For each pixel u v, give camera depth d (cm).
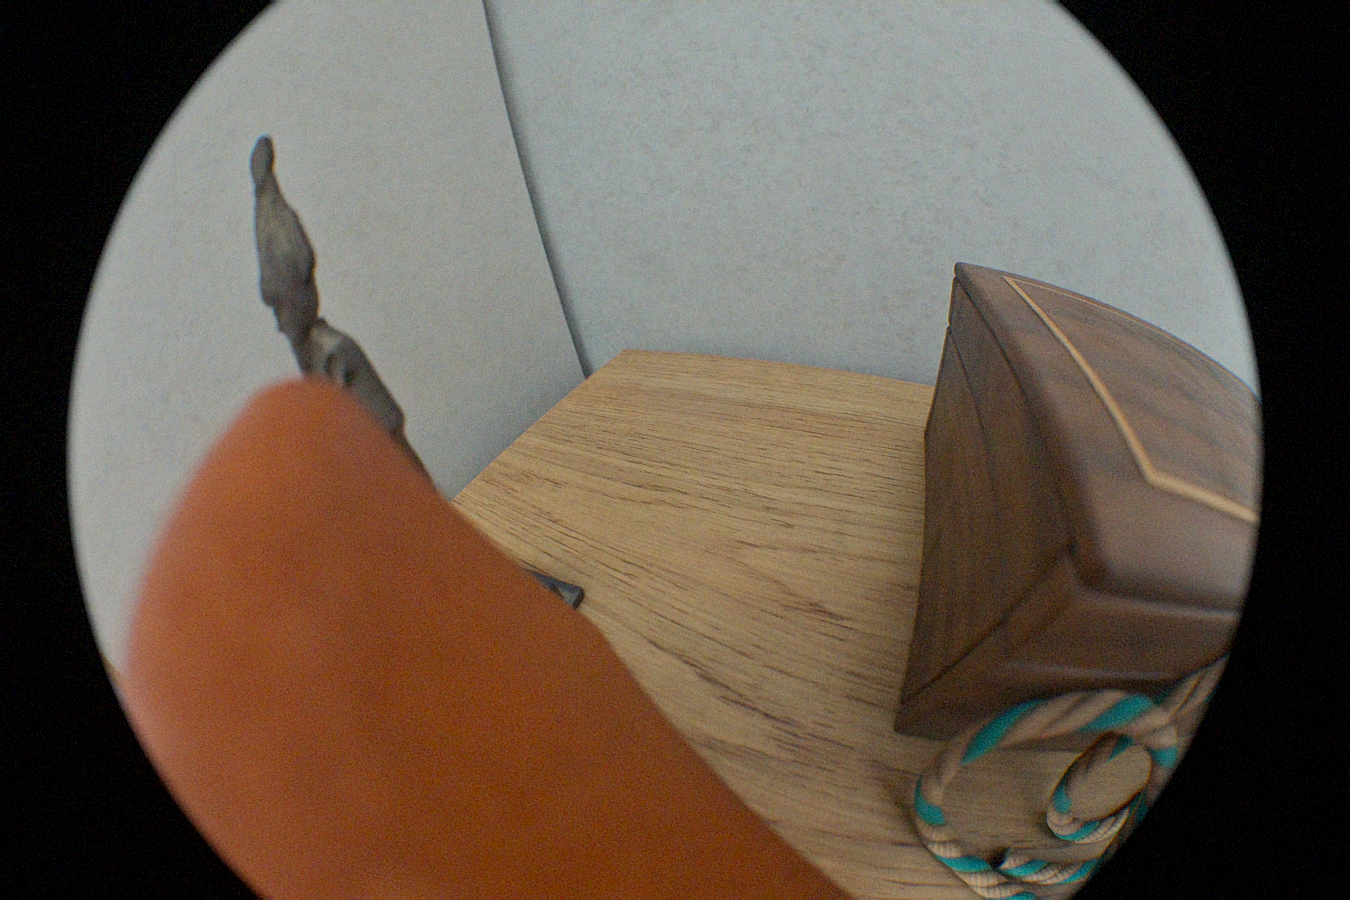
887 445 20.0
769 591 14.9
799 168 20.4
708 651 13.5
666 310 34.3
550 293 35.9
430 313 25.4
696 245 28.5
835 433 21.6
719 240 27.3
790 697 11.3
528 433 28.1
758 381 27.7
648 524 19.1
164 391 7.9
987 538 7.1
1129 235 8.0
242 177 8.2
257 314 13.3
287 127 9.2
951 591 8.8
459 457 31.0
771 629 13.6
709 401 26.7
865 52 12.1
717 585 15.7
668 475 21.6
